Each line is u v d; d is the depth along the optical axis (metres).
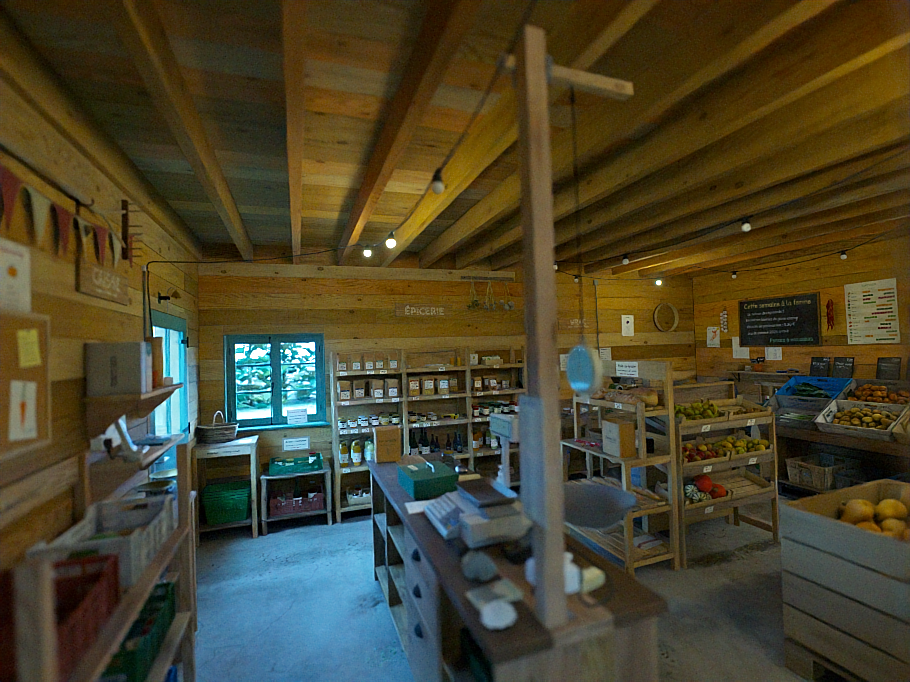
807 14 1.557
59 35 1.537
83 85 1.830
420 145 2.510
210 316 4.446
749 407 3.870
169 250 3.438
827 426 4.163
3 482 1.432
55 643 0.993
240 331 4.536
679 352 6.577
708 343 6.467
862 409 4.118
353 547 3.865
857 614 1.941
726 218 3.510
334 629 2.713
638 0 1.229
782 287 5.448
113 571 1.346
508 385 5.404
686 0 1.486
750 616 2.687
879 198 3.303
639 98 1.846
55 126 1.775
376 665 2.386
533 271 1.298
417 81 1.633
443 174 2.839
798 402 4.729
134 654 1.494
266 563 3.606
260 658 2.463
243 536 4.161
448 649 1.733
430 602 1.819
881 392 4.201
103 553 1.474
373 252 5.045
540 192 1.308
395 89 1.959
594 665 1.317
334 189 3.143
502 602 1.334
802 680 2.153
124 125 2.165
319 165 2.730
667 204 3.484
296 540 4.042
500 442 5.180
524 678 1.236
